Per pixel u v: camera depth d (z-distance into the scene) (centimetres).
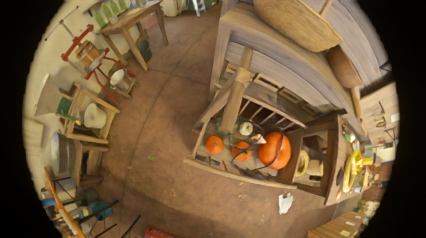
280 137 66.7
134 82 107.5
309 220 83.6
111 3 38.7
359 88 20.1
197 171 102.3
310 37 13.1
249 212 92.5
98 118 82.2
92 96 61.0
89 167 67.2
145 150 102.4
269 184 53.1
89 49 39.9
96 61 54.1
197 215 88.7
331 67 19.2
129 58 132.0
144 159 99.8
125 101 113.8
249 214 91.7
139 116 110.9
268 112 124.9
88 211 56.2
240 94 18.4
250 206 94.7
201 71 131.6
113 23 50.6
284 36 18.1
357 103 15.0
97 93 96.7
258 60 53.6
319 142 122.1
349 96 18.1
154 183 94.3
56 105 24.5
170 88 122.4
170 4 138.7
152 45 141.6
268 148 66.0
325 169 41.3
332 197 25.6
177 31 154.6
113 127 103.9
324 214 83.4
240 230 84.6
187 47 142.6
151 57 134.0
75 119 43.7
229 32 38.6
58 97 25.3
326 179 36.8
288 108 106.9
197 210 90.5
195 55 138.6
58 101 26.1
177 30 155.6
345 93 17.5
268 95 108.0
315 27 9.7
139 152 101.0
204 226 84.8
